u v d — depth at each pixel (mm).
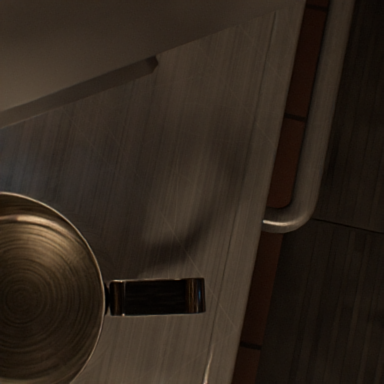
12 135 430
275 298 1211
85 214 428
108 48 89
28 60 87
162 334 425
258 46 442
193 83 438
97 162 431
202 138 436
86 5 83
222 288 430
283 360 1202
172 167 433
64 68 90
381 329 1214
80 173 430
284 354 1203
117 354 423
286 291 1212
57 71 90
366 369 1207
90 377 421
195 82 438
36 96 93
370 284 1218
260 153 437
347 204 1227
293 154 1232
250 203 435
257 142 438
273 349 1204
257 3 89
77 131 432
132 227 429
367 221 1226
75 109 433
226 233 432
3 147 429
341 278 1217
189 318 427
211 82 438
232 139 436
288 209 543
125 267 427
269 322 1208
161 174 433
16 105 93
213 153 435
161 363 424
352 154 1232
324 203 1223
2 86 90
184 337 426
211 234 431
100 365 422
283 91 441
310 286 1211
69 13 83
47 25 84
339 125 1235
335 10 556
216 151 435
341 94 1241
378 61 1249
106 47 89
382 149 1236
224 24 91
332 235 1221
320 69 554
